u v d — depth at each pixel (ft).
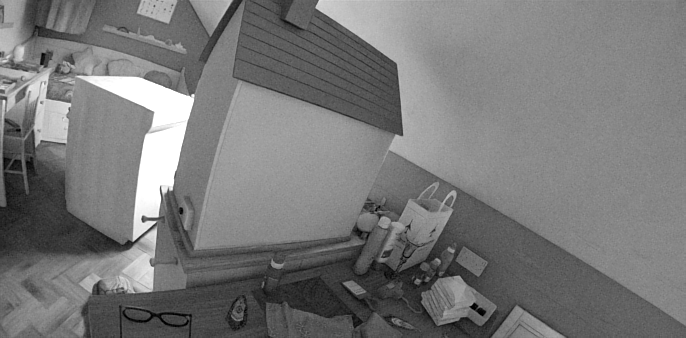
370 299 2.539
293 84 1.852
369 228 3.428
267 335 1.518
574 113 1.950
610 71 1.468
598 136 1.870
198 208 1.812
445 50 2.644
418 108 3.697
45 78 4.173
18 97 2.794
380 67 2.822
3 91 2.218
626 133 1.621
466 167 3.767
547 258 3.261
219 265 1.938
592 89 1.681
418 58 3.022
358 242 3.334
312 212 2.601
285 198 2.285
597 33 1.382
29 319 1.738
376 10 2.928
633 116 1.494
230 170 1.808
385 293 2.596
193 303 1.589
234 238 2.072
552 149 2.389
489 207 3.935
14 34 3.606
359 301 2.446
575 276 2.953
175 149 4.963
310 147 2.236
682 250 1.528
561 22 1.553
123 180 3.814
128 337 1.080
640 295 2.268
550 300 3.126
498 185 3.459
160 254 2.433
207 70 2.069
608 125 1.731
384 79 2.849
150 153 4.019
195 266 1.779
